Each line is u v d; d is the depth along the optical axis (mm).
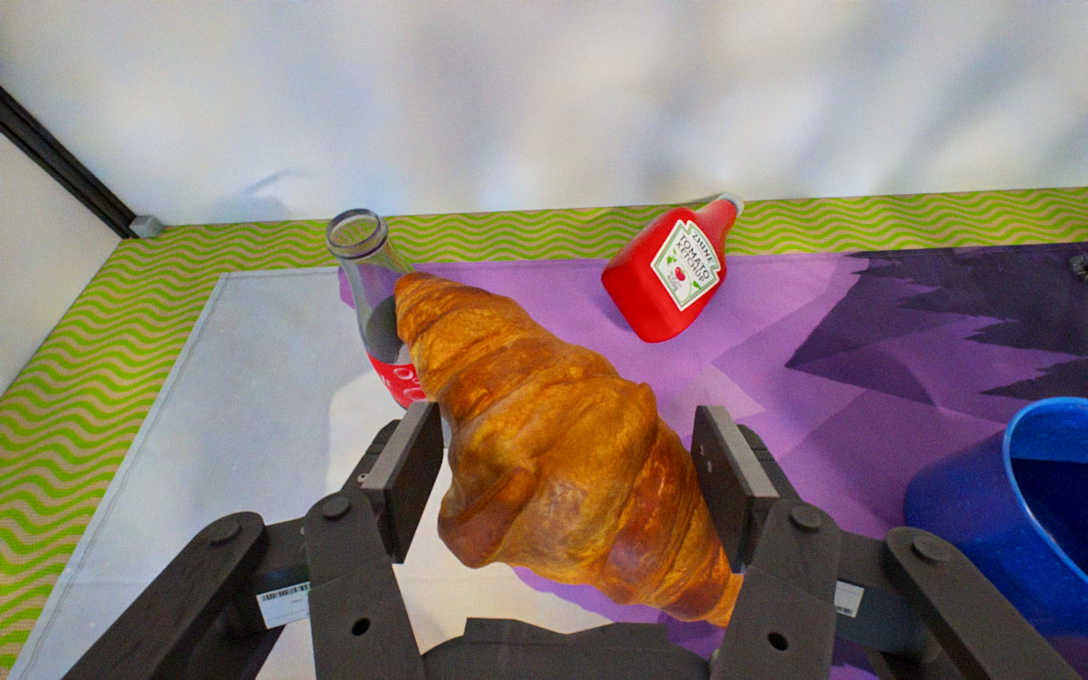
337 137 416
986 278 413
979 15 343
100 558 301
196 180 452
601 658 62
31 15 330
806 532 81
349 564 76
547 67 368
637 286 327
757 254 442
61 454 347
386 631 60
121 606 284
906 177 467
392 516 96
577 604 276
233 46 350
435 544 299
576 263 443
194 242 484
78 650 272
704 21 342
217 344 402
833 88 387
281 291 436
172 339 408
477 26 342
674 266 342
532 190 471
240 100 386
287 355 392
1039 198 474
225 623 81
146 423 359
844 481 312
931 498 268
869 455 322
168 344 405
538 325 146
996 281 410
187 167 440
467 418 127
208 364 390
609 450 110
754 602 63
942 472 268
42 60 356
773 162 448
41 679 264
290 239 481
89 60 357
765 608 63
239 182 455
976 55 367
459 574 287
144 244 485
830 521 83
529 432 112
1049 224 451
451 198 478
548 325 400
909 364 364
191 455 342
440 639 268
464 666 61
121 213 475
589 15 337
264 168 442
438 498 316
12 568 301
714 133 421
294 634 272
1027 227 450
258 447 343
